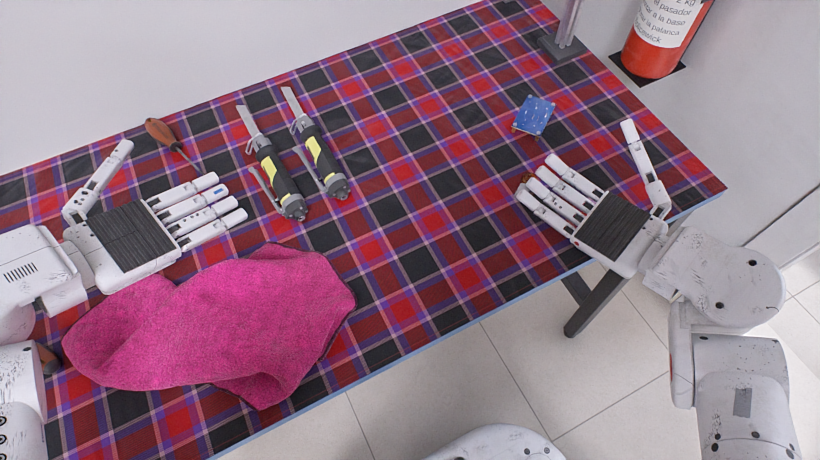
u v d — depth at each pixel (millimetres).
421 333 587
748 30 837
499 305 602
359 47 830
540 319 1331
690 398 488
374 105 766
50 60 623
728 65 897
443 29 846
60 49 618
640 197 673
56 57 623
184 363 543
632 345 1291
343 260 637
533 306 1349
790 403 1214
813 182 848
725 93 927
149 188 699
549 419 1208
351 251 643
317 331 568
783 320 1315
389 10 803
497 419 1210
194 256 645
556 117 745
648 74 946
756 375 464
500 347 1296
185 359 544
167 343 558
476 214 666
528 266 626
